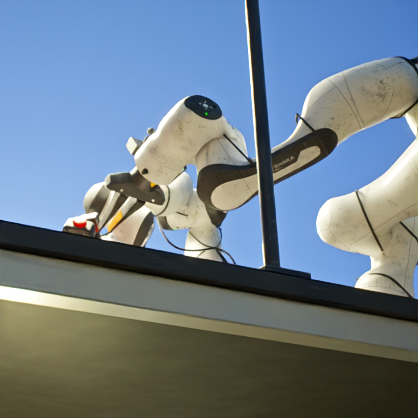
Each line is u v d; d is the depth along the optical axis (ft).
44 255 2.430
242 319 2.636
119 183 4.984
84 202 6.410
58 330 3.122
